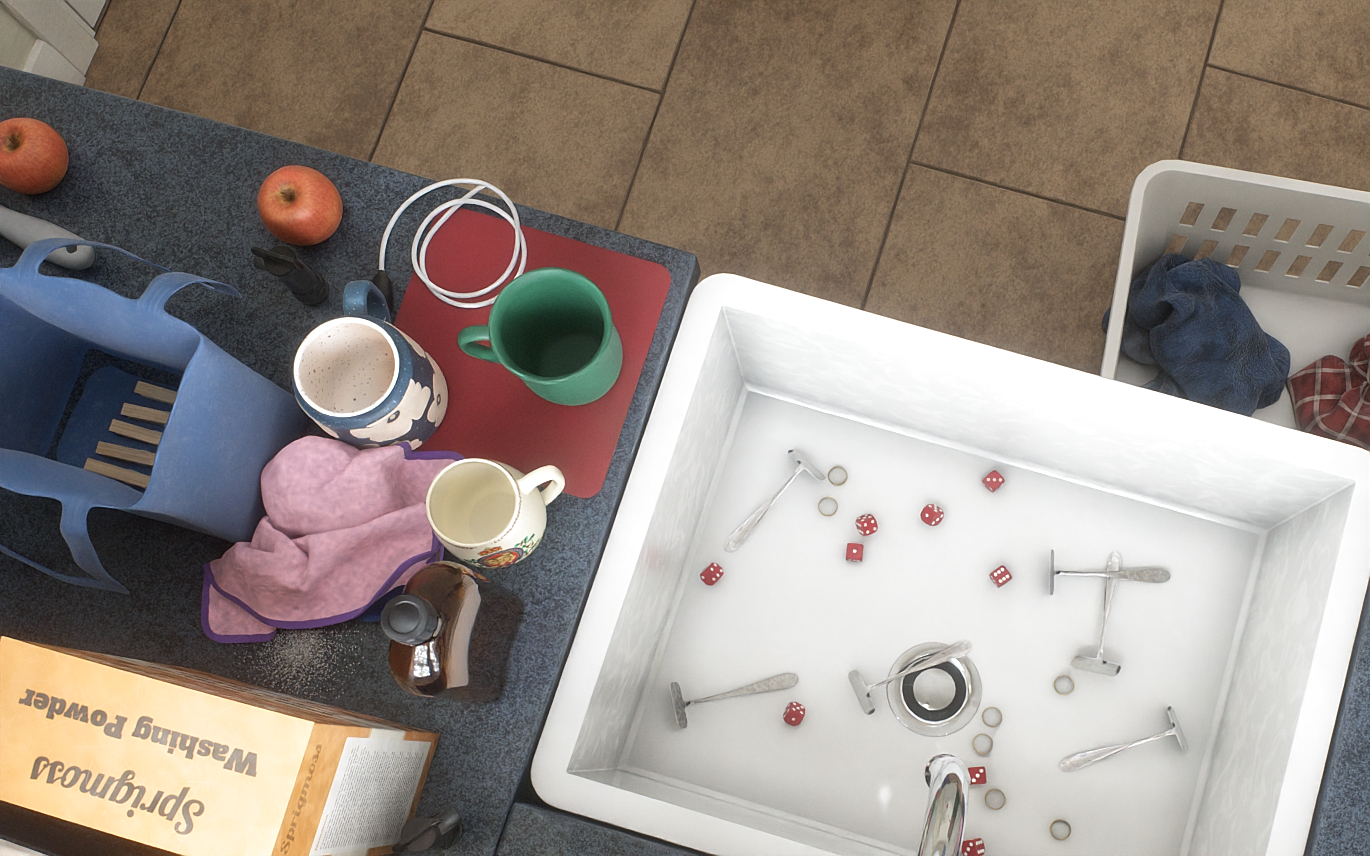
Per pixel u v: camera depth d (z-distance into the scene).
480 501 1.097
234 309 1.133
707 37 2.162
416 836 0.976
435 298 1.131
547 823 1.058
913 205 2.110
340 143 2.135
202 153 1.158
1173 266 2.020
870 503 1.339
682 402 1.130
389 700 1.075
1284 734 1.103
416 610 0.874
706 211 2.111
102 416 1.117
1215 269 2.022
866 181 2.117
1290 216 1.890
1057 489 1.340
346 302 1.032
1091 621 1.317
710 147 2.129
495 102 2.145
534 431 1.110
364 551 1.068
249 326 1.131
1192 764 1.293
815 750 1.298
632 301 1.129
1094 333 2.071
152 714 0.818
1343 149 2.120
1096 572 1.319
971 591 1.323
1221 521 1.333
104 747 0.814
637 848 1.054
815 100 2.141
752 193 2.115
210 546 1.098
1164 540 1.331
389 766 0.970
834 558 1.330
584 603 1.104
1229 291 1.985
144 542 1.099
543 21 2.169
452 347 1.124
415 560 1.048
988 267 2.091
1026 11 2.165
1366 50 2.149
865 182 2.117
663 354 1.126
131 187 1.153
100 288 0.951
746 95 2.144
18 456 0.957
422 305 1.130
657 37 2.162
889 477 1.344
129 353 1.052
